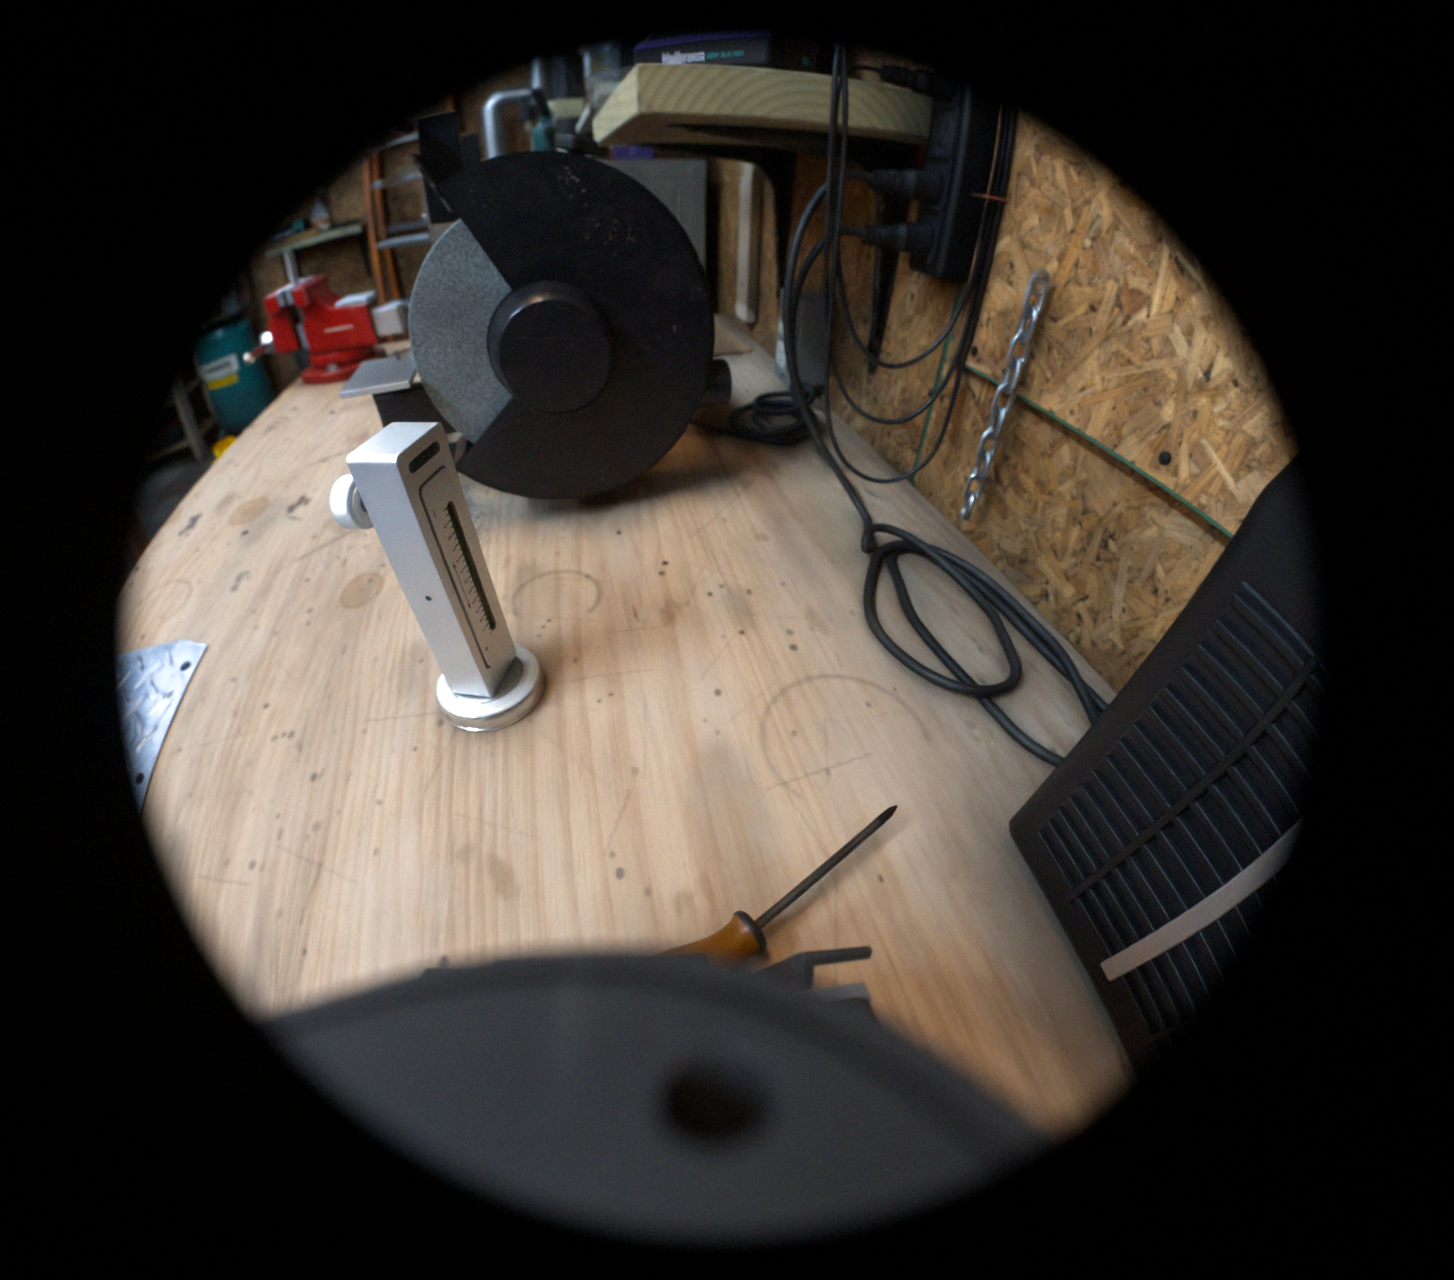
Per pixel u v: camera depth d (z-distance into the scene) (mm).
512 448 412
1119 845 180
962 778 288
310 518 473
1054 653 349
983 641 369
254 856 240
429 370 363
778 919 234
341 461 561
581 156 298
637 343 388
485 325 356
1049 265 309
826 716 318
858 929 231
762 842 260
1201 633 146
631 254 345
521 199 302
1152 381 262
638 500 498
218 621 366
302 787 271
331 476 535
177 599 385
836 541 455
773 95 319
